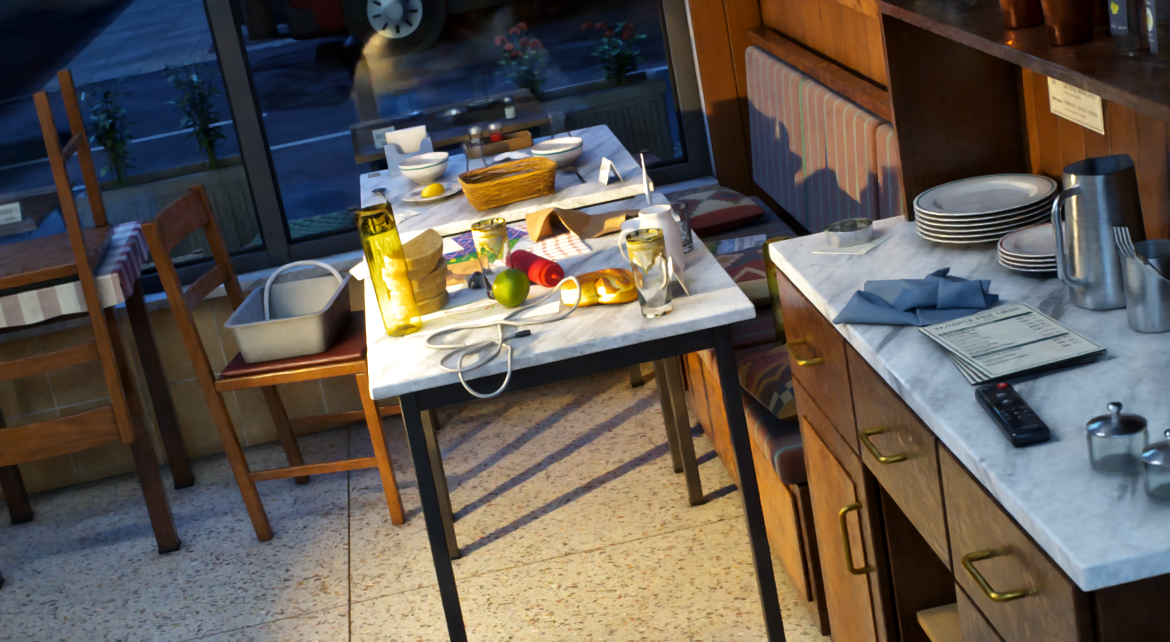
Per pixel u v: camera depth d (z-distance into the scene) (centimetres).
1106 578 178.1
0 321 432.5
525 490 456.1
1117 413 195.4
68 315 440.5
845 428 276.4
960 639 267.0
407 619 397.4
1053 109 284.9
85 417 433.2
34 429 431.6
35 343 509.0
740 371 357.1
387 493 447.0
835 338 269.6
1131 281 233.6
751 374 351.7
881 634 282.7
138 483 513.8
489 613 392.8
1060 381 224.5
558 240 385.7
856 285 276.8
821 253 296.6
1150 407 211.7
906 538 273.9
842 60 424.6
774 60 471.4
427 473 323.6
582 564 408.0
